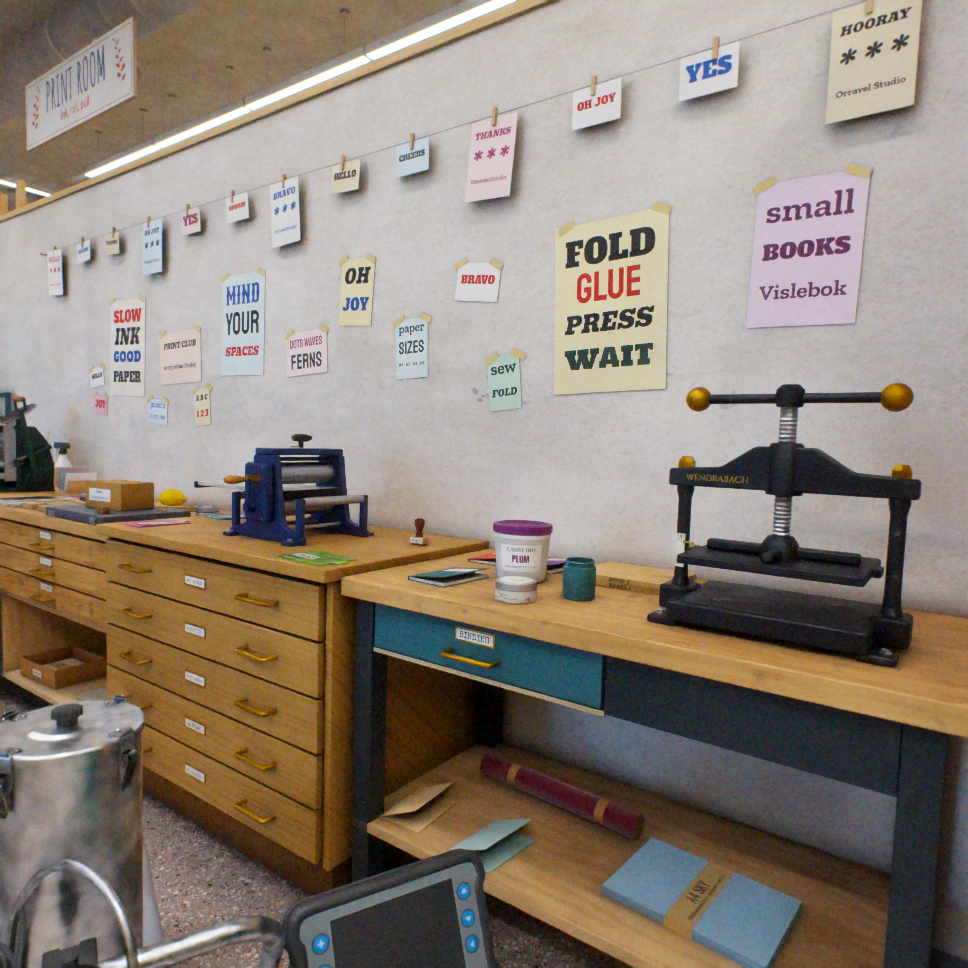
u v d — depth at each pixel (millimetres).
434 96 1946
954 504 1274
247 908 1517
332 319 2233
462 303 1921
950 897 1307
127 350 2999
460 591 1345
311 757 1486
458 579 1427
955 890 1301
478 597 1298
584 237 1688
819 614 1060
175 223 2741
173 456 2827
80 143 6317
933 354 1283
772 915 1200
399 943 898
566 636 1132
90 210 3140
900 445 1320
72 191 3208
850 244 1352
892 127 1305
